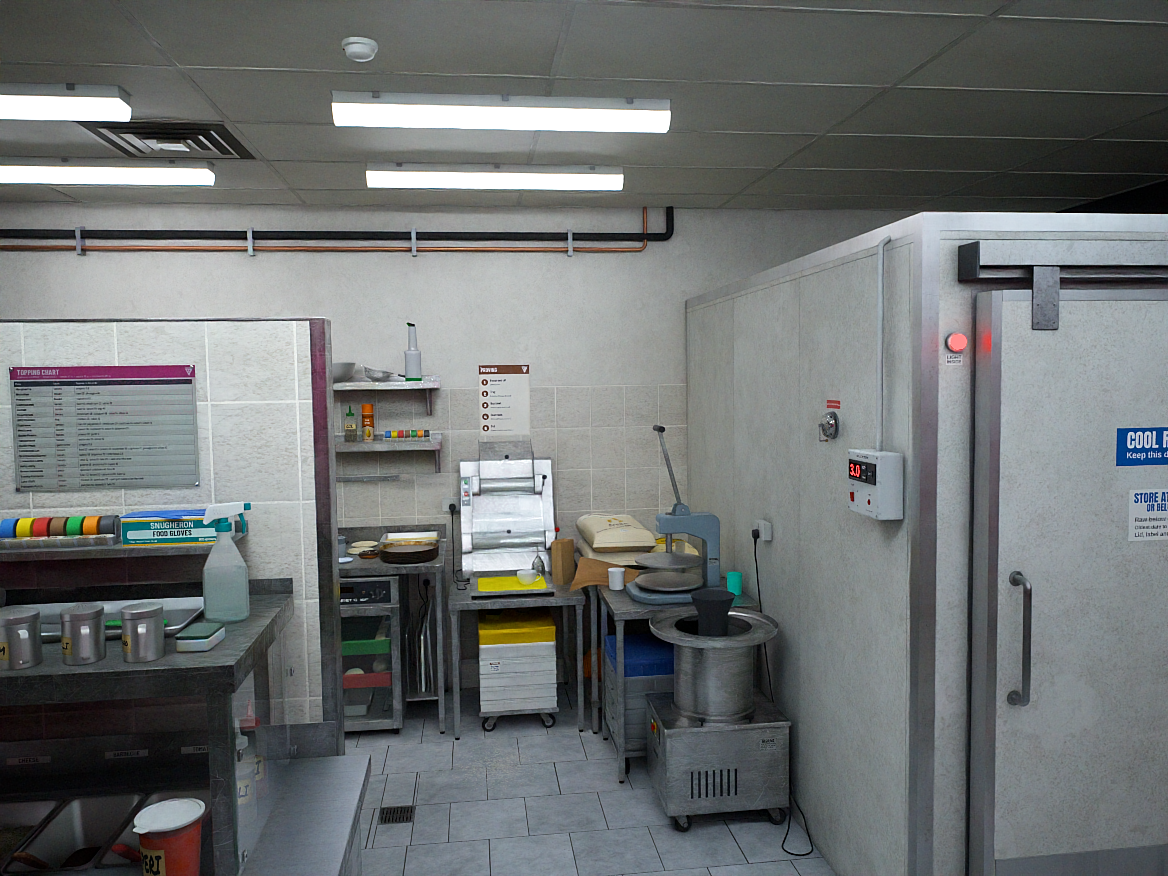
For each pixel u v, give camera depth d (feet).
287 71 9.291
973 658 8.466
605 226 17.028
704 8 7.861
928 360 8.297
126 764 7.032
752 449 13.377
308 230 16.334
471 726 15.301
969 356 8.354
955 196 16.460
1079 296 8.141
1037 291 8.071
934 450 8.360
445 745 14.520
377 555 15.349
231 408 7.027
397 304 16.621
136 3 7.614
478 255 16.756
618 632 12.897
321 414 7.112
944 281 8.276
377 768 13.695
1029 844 8.426
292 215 16.282
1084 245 8.081
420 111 10.109
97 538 6.526
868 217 17.687
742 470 13.898
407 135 11.829
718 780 11.501
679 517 13.602
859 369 9.629
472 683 17.232
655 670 13.191
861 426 9.612
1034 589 8.269
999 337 8.065
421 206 16.567
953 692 8.545
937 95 10.467
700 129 11.754
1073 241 8.065
